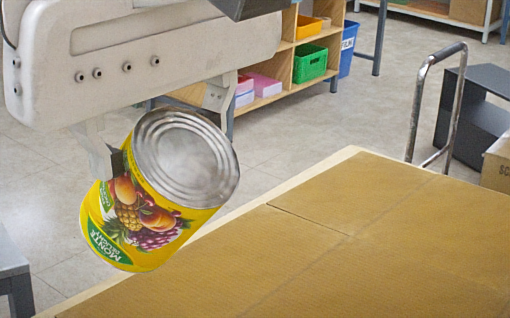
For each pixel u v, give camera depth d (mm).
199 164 460
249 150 3374
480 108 3500
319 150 3434
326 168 1279
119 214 457
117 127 3491
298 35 3769
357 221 1072
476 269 955
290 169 3217
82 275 2293
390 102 4126
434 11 5847
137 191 438
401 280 921
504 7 5775
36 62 373
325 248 991
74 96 395
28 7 376
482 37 5706
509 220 1105
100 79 407
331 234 1029
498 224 1090
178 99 3594
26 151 3133
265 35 504
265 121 3723
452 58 5068
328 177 1217
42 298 2137
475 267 960
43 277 2248
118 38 415
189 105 3535
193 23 456
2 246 954
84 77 395
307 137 3570
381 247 1002
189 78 458
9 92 390
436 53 1976
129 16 418
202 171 458
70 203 2743
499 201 1172
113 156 434
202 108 507
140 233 458
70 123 397
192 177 450
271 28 506
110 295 841
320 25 3920
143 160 438
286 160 3303
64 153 3159
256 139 3500
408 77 4583
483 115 3410
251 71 3912
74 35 391
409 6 5934
